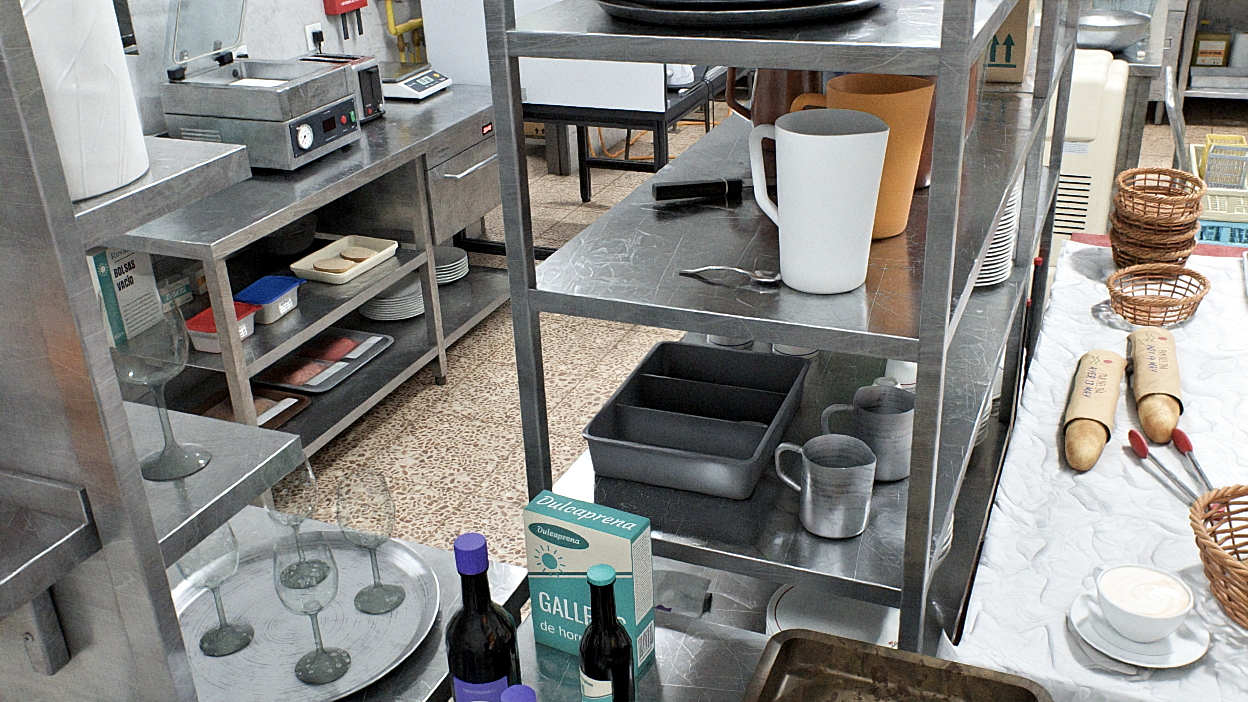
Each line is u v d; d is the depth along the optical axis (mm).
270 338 3295
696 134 6846
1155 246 2436
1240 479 1788
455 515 3354
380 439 3770
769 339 1385
